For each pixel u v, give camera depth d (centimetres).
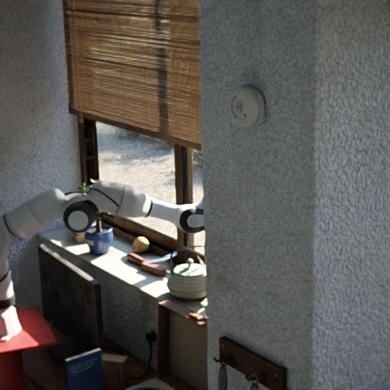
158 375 307.3
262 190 223.0
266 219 223.9
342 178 212.4
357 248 221.2
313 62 199.3
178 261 346.8
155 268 337.6
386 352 237.8
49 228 396.2
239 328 242.8
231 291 242.5
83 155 394.5
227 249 240.4
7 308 306.2
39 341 303.5
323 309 218.4
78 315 327.6
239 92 216.1
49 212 296.7
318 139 204.7
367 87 211.0
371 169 218.1
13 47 367.2
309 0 196.5
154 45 319.9
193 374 298.3
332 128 206.7
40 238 389.3
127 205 297.6
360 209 218.9
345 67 205.1
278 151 215.2
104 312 358.3
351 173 214.0
